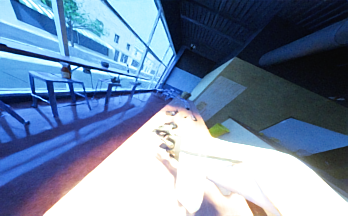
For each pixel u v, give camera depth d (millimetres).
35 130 811
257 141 1602
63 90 1334
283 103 2142
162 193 207
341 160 3546
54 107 957
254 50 1775
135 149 285
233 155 86
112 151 929
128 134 1239
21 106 964
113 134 1133
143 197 187
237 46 2579
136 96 2908
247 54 1831
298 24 1474
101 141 979
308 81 1828
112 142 1024
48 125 899
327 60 1616
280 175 60
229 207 241
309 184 53
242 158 80
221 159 78
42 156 673
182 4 2093
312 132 1886
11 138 693
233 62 1953
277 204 51
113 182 189
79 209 141
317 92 1886
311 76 1778
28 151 666
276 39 1628
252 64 1897
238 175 73
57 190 559
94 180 179
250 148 90
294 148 1982
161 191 210
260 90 2113
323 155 3953
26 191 511
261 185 60
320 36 1000
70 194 151
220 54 3480
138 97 2816
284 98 2083
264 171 66
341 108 1930
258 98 2214
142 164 250
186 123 683
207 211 212
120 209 159
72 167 686
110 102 1844
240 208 251
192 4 1956
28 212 459
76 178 641
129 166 231
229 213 228
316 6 1200
